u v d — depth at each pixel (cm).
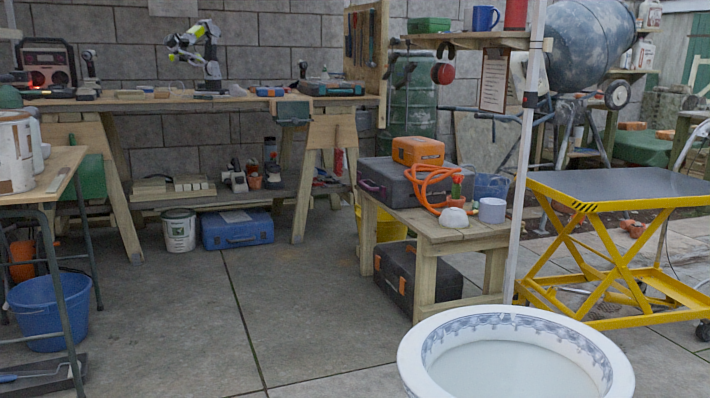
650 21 455.8
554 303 206.8
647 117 493.9
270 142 328.1
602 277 219.9
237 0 345.2
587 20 318.3
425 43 244.4
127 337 206.4
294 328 215.4
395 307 234.4
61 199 251.5
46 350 194.4
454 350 117.2
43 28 311.2
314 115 288.8
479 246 203.3
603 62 325.9
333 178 325.8
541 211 378.0
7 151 139.0
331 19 370.7
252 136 373.5
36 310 186.4
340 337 209.3
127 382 179.0
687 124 393.4
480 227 202.3
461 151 425.4
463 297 245.1
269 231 304.6
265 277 262.5
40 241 235.3
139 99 258.3
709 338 210.8
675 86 471.0
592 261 289.9
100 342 202.6
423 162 235.6
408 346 103.9
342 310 230.9
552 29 325.4
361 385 179.7
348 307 233.7
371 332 213.5
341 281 259.5
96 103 246.4
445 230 198.3
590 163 476.4
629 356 200.0
